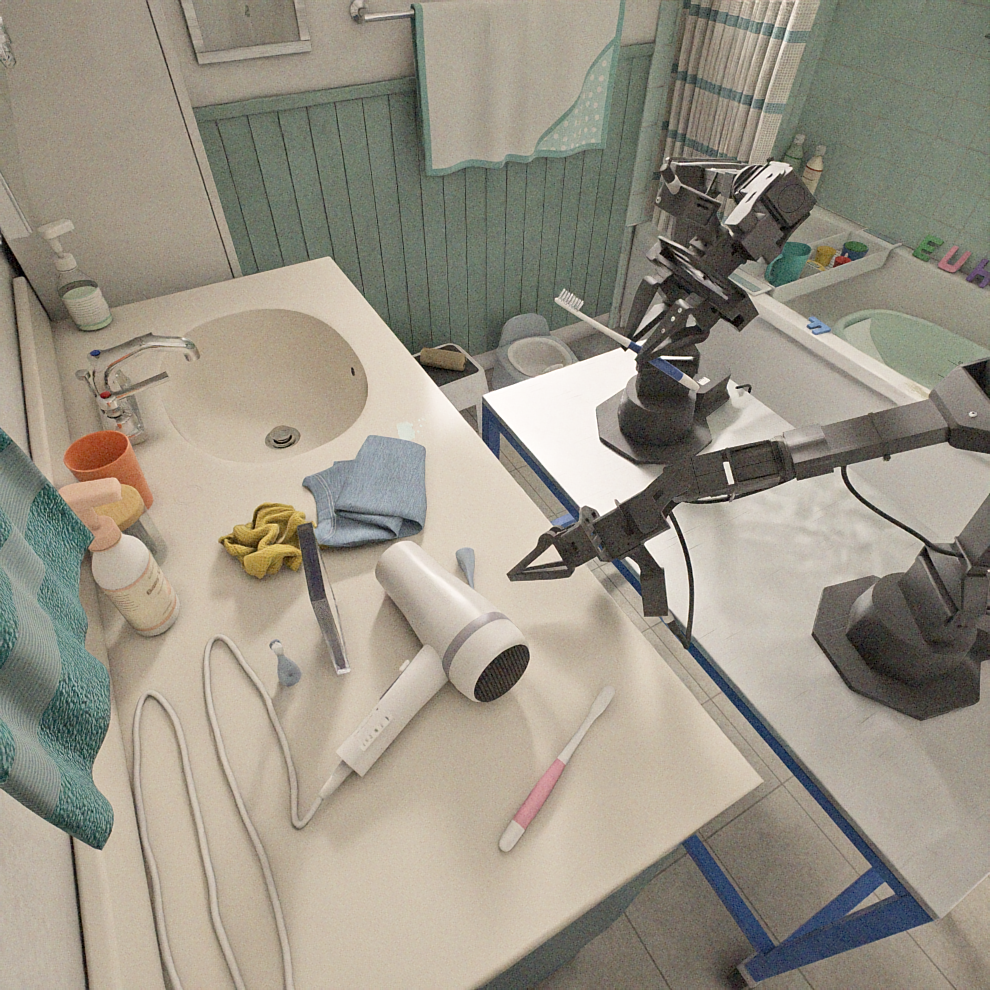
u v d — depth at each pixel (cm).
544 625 71.9
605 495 105.1
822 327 186.3
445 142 169.0
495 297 224.2
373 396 100.1
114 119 104.2
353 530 79.3
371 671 67.8
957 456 162.2
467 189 191.9
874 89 215.3
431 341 223.2
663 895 126.1
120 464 76.0
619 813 58.3
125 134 106.2
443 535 80.8
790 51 160.4
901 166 216.8
